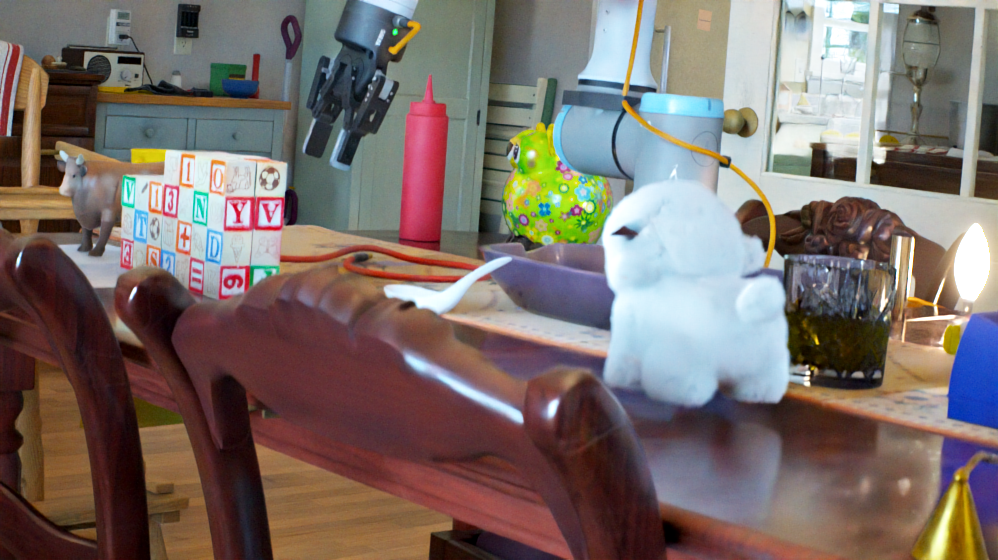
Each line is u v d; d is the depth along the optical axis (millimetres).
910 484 952
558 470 798
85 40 5492
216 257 1478
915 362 1412
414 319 867
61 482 3747
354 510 3743
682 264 1137
